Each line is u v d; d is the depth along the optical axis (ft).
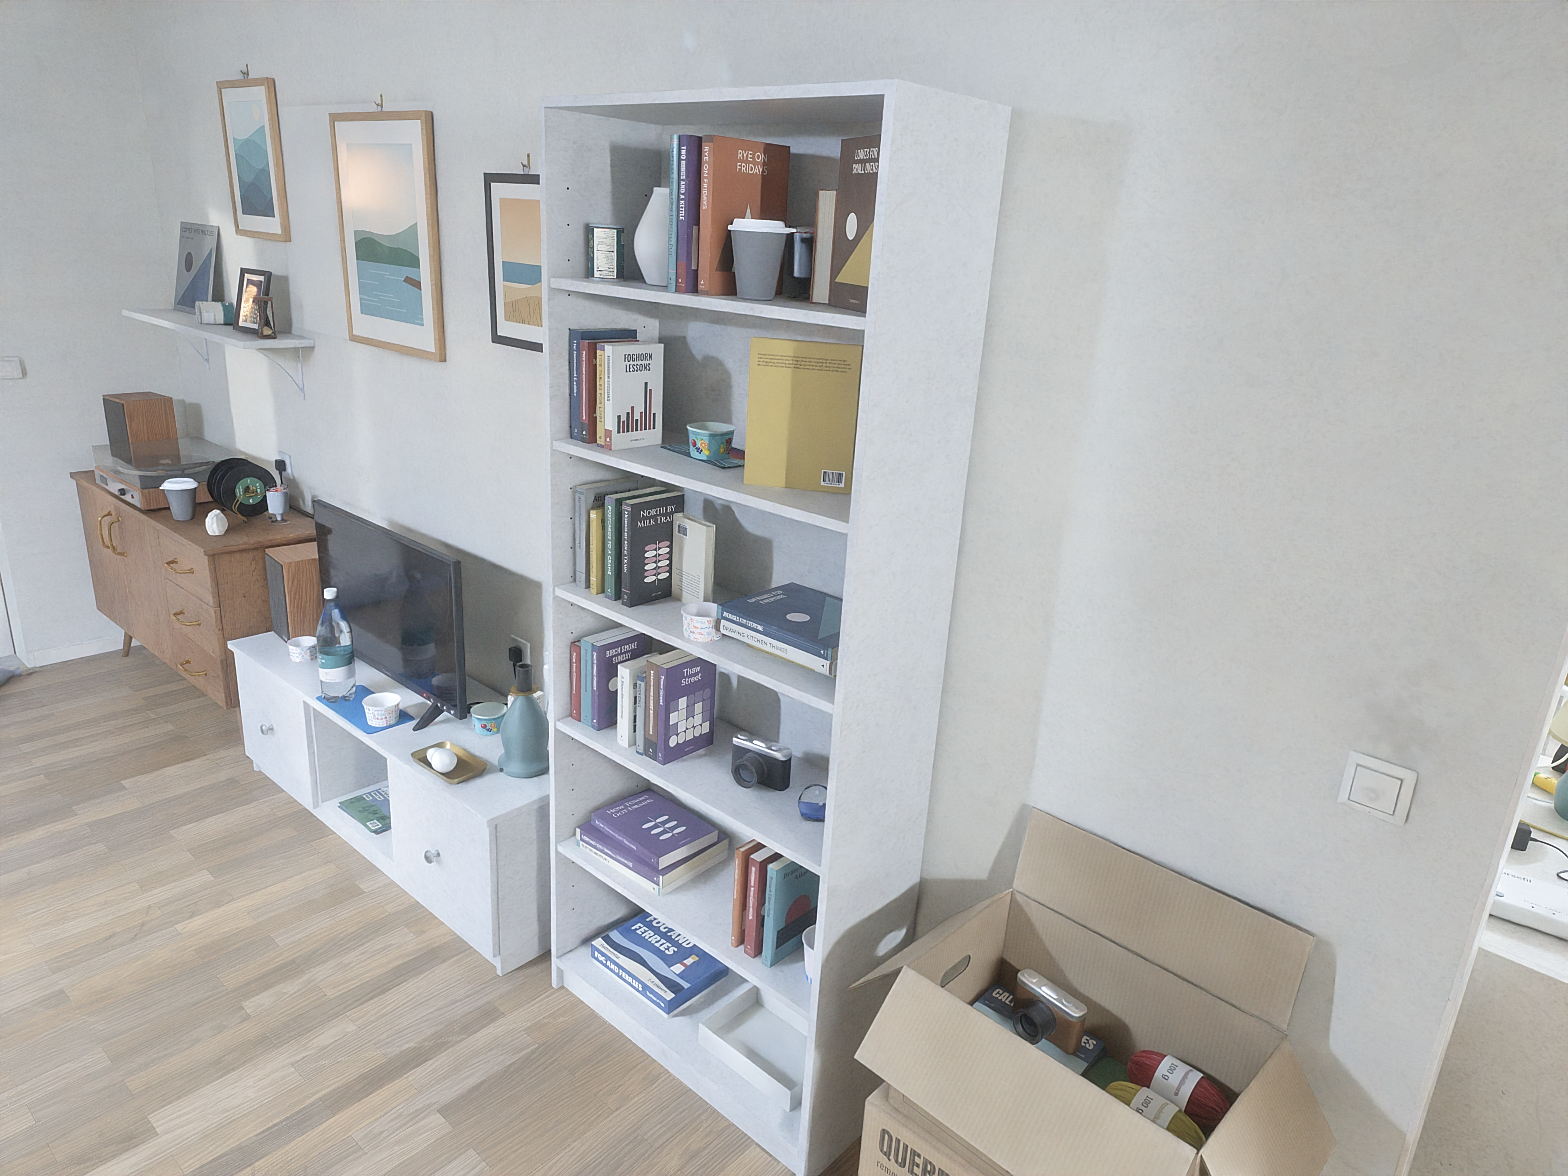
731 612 6.227
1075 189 5.234
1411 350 4.423
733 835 7.875
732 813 6.476
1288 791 5.137
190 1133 6.851
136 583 12.097
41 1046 7.477
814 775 6.988
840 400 5.772
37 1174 6.532
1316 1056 5.323
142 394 12.918
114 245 12.719
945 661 6.360
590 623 7.532
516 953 8.427
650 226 6.233
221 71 11.095
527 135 7.989
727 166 5.708
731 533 7.224
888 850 6.378
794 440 5.884
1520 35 3.998
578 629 7.462
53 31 11.813
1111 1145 4.618
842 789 5.803
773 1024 7.624
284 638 10.566
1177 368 5.076
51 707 12.238
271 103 10.405
